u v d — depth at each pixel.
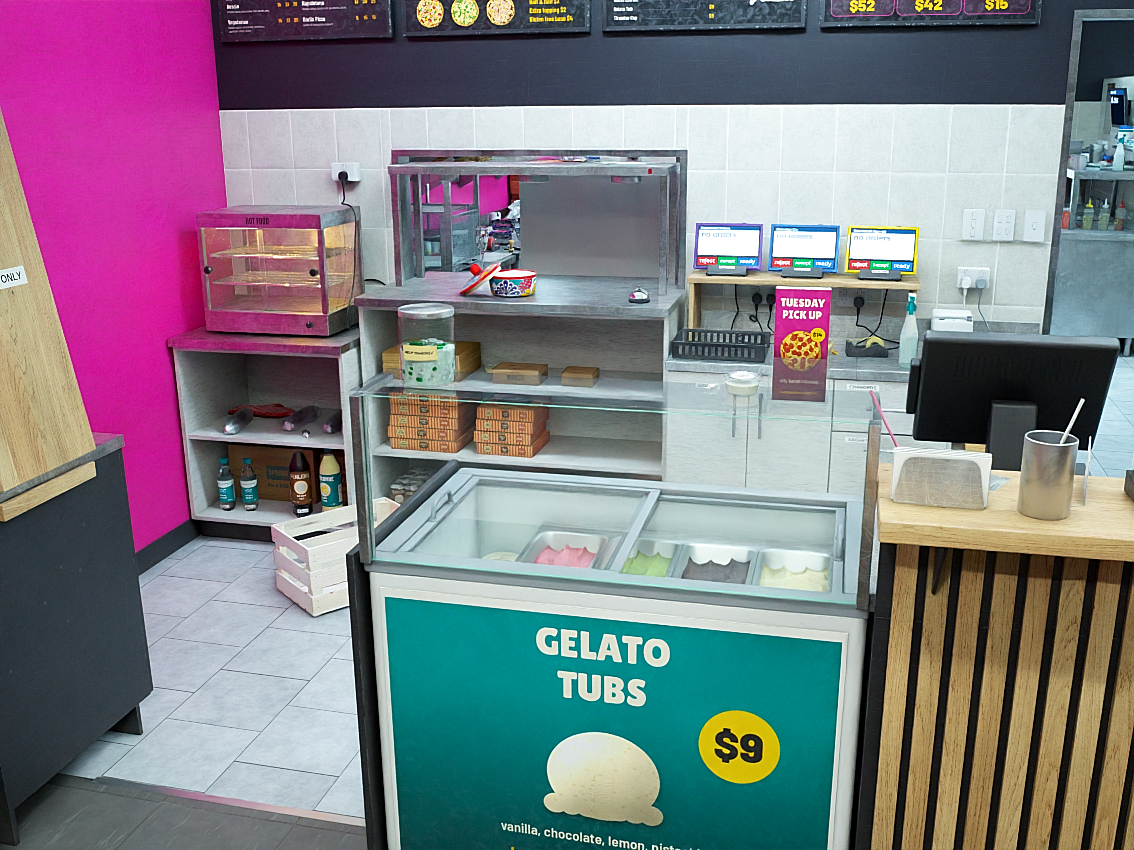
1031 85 4.079
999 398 2.300
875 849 2.228
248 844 2.859
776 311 2.074
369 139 4.747
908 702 2.143
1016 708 2.075
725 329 4.587
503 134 4.603
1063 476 1.818
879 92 4.213
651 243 5.056
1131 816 2.078
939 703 2.128
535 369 4.520
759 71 4.297
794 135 4.328
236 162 4.924
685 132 4.424
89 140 4.054
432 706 2.412
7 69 3.630
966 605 2.044
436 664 2.380
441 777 2.459
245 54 4.780
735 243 4.364
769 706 2.218
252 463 4.981
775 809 2.279
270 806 3.014
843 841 2.272
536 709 2.351
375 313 4.640
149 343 4.492
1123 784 2.065
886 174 4.285
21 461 2.757
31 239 2.870
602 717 2.317
